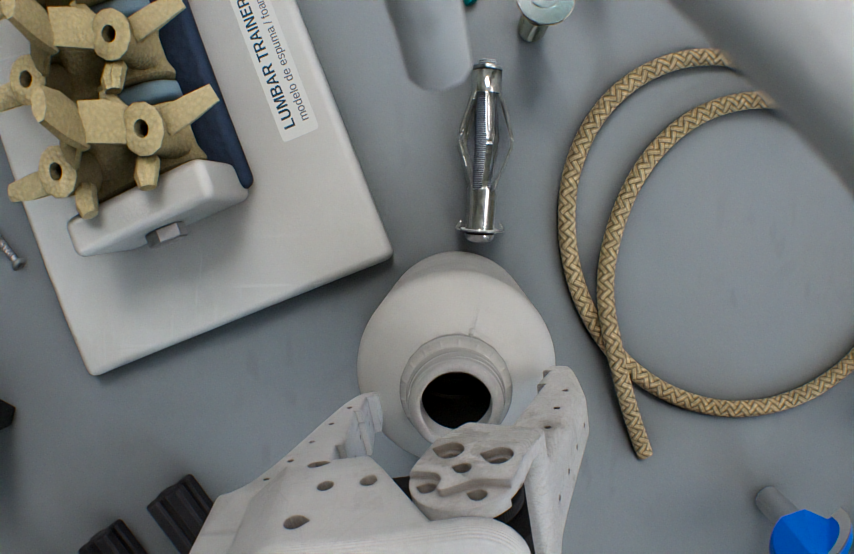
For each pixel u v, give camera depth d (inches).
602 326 11.25
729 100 10.99
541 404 6.70
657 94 11.30
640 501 12.06
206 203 9.46
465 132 11.25
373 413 7.82
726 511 12.05
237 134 11.00
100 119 8.43
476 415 10.25
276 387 11.99
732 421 11.86
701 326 11.70
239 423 12.08
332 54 11.37
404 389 7.32
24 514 12.43
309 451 6.58
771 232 11.49
